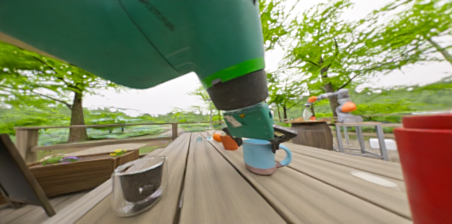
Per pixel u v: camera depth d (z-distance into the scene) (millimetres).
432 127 62
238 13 71
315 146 1571
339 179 183
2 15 53
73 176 906
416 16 4045
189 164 285
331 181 178
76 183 908
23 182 644
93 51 78
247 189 167
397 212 117
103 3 65
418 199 68
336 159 275
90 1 62
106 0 64
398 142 76
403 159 74
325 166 237
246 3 70
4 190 729
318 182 177
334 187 169
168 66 105
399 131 74
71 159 1031
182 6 67
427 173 63
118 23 71
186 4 67
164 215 125
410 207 74
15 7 52
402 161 75
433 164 61
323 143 1525
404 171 74
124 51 84
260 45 90
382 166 225
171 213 127
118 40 77
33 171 830
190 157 347
